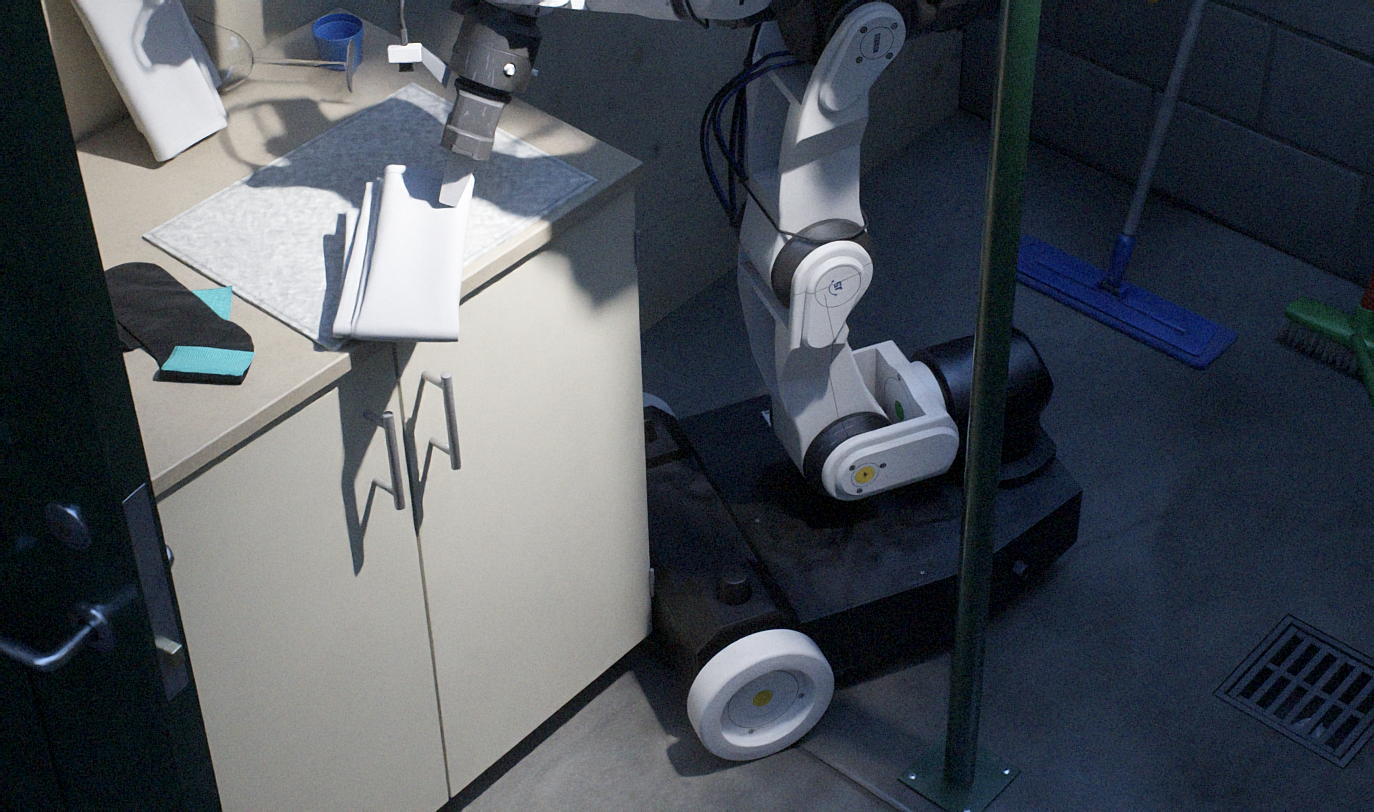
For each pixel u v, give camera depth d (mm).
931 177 4301
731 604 3181
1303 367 3889
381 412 2652
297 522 2620
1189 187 4200
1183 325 3938
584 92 3569
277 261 2663
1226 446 3742
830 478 3268
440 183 2660
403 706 2932
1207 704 3330
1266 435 3762
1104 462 3713
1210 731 3292
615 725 3300
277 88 2938
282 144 2846
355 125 2870
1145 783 3222
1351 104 3885
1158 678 3367
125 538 1969
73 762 2294
